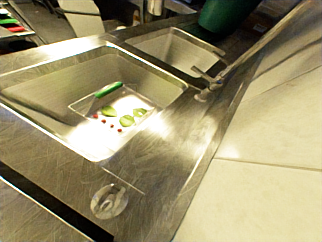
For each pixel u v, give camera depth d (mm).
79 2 966
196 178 137
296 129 95
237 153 128
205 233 87
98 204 183
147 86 562
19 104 330
